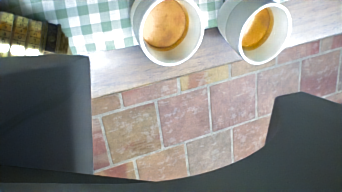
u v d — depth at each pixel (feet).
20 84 0.225
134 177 4.917
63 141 0.289
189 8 0.966
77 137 0.319
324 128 0.181
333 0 1.364
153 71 1.193
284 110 0.202
